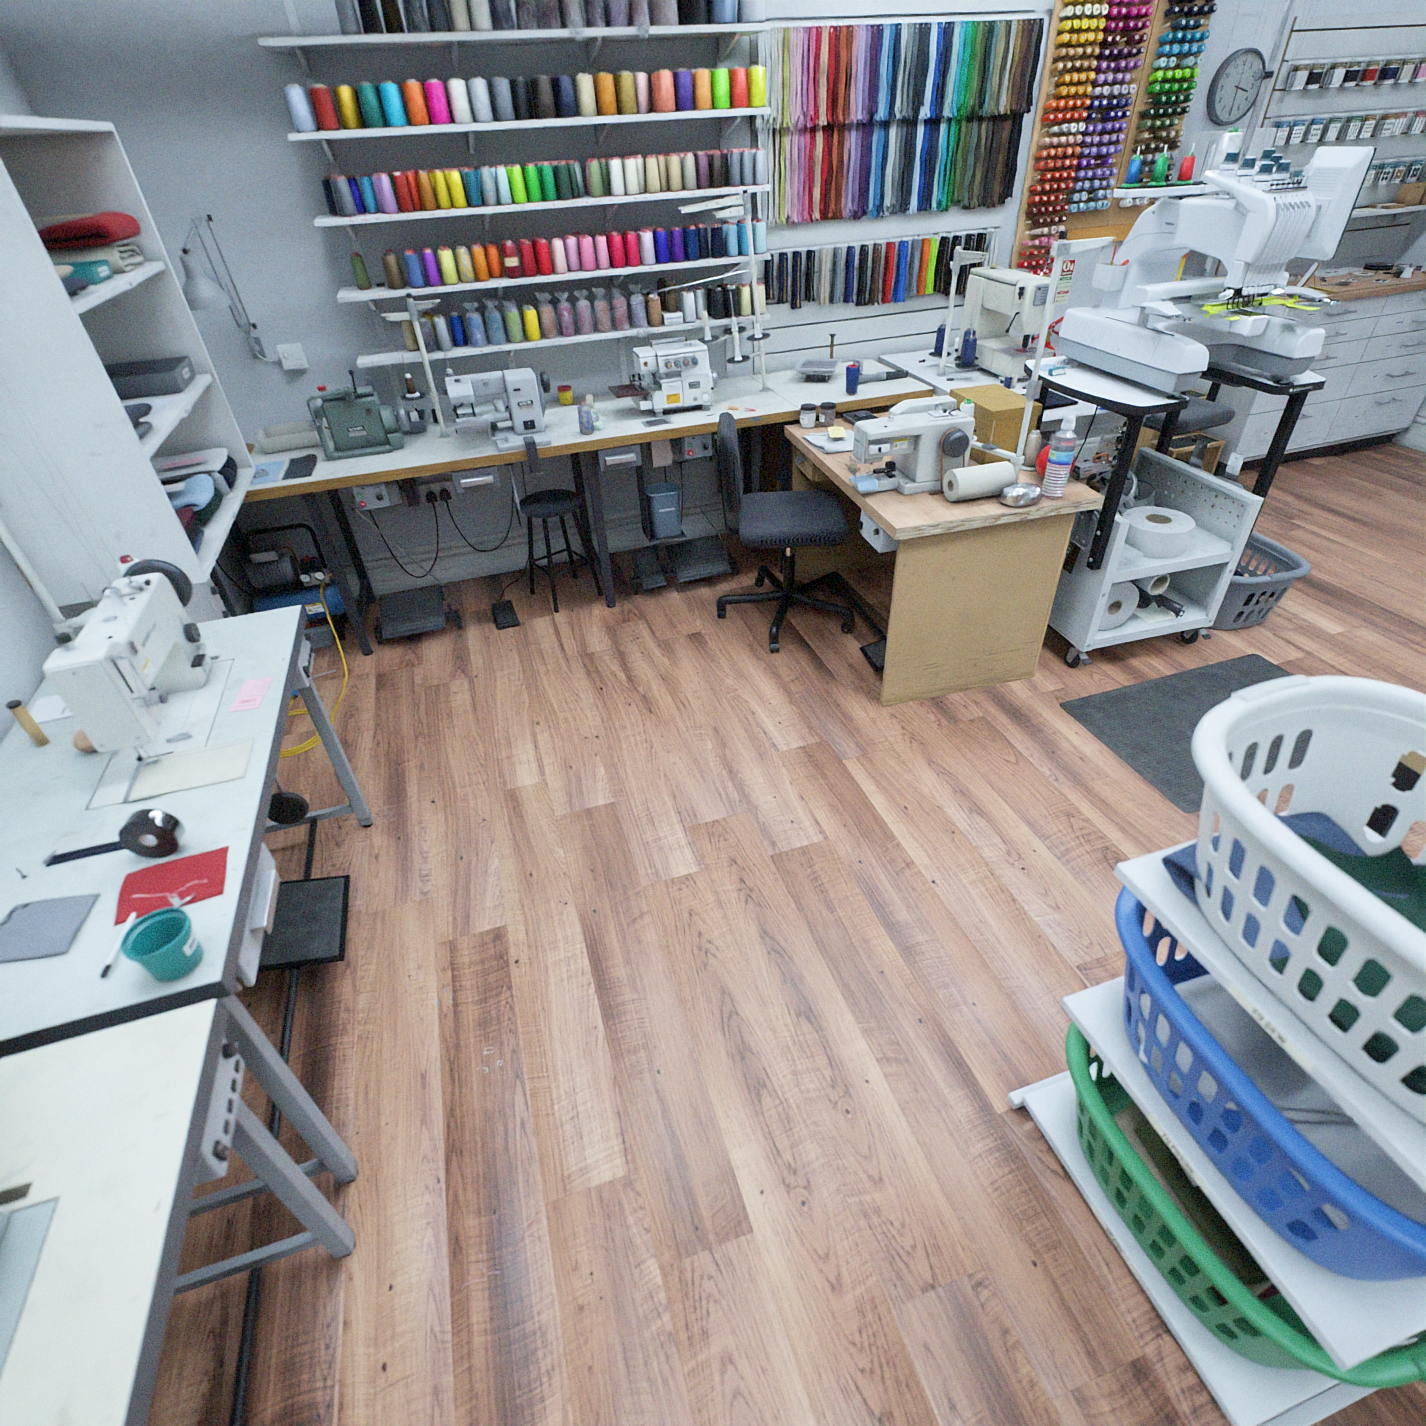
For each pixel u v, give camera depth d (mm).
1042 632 2796
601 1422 1294
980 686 2878
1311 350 2320
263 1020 1921
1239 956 1032
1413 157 4081
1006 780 2479
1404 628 3062
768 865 2243
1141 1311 1378
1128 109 3501
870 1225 1504
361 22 2445
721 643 3214
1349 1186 909
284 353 3023
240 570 3412
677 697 2925
